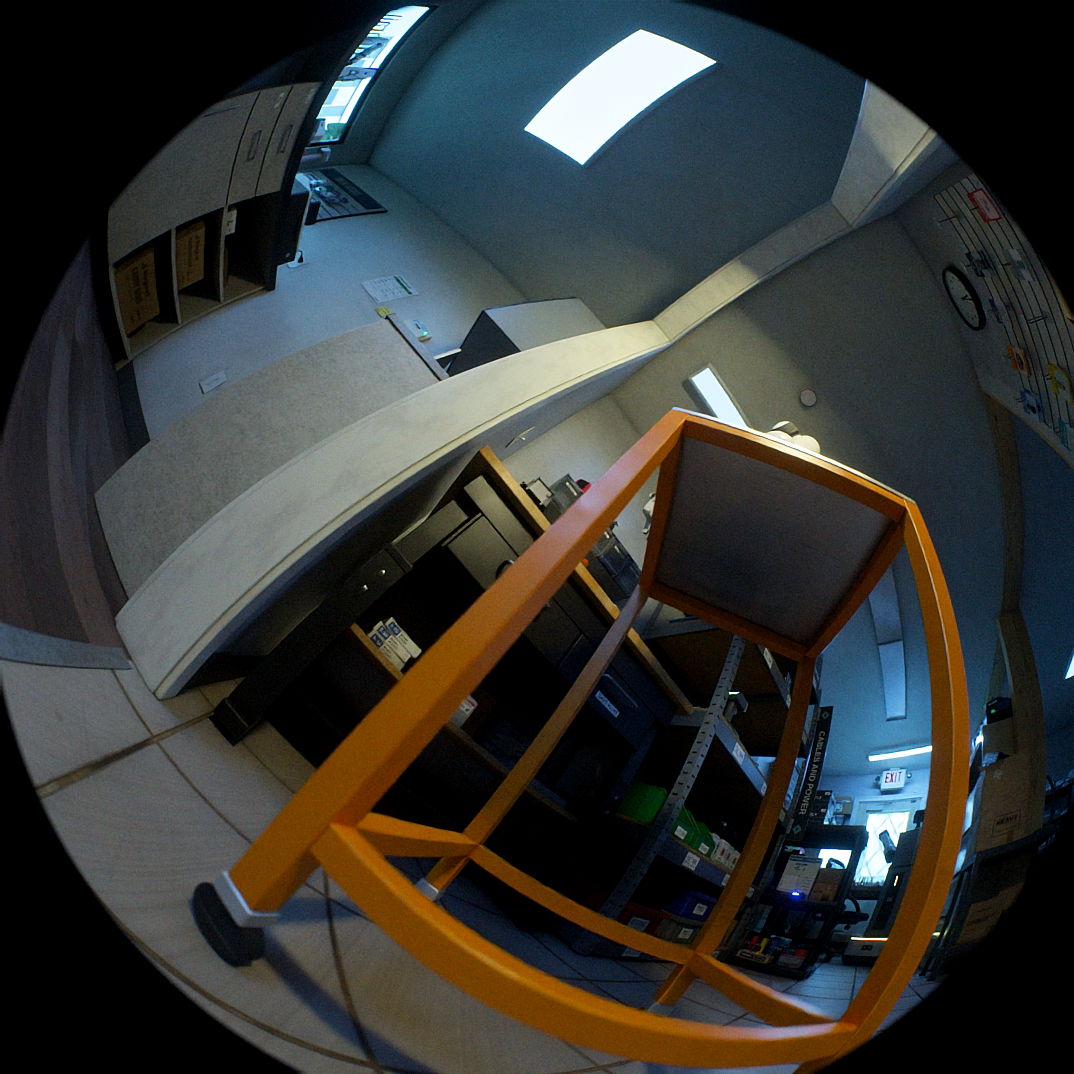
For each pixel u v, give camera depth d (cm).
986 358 49.0
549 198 140.0
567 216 145.6
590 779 138.7
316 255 113.8
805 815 126.4
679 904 81.9
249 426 49.6
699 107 56.8
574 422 190.5
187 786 18.8
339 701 86.6
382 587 66.0
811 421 154.1
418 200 168.5
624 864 112.5
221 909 6.8
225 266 64.7
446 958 9.5
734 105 46.2
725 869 91.2
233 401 47.4
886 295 82.9
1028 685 54.9
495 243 178.3
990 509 92.5
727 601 74.4
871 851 191.5
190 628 30.6
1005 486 76.3
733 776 129.0
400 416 58.8
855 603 51.0
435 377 78.7
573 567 33.3
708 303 123.6
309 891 22.9
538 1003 7.6
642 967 54.9
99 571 20.7
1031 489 59.8
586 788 123.0
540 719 116.9
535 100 80.8
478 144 118.6
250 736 49.3
